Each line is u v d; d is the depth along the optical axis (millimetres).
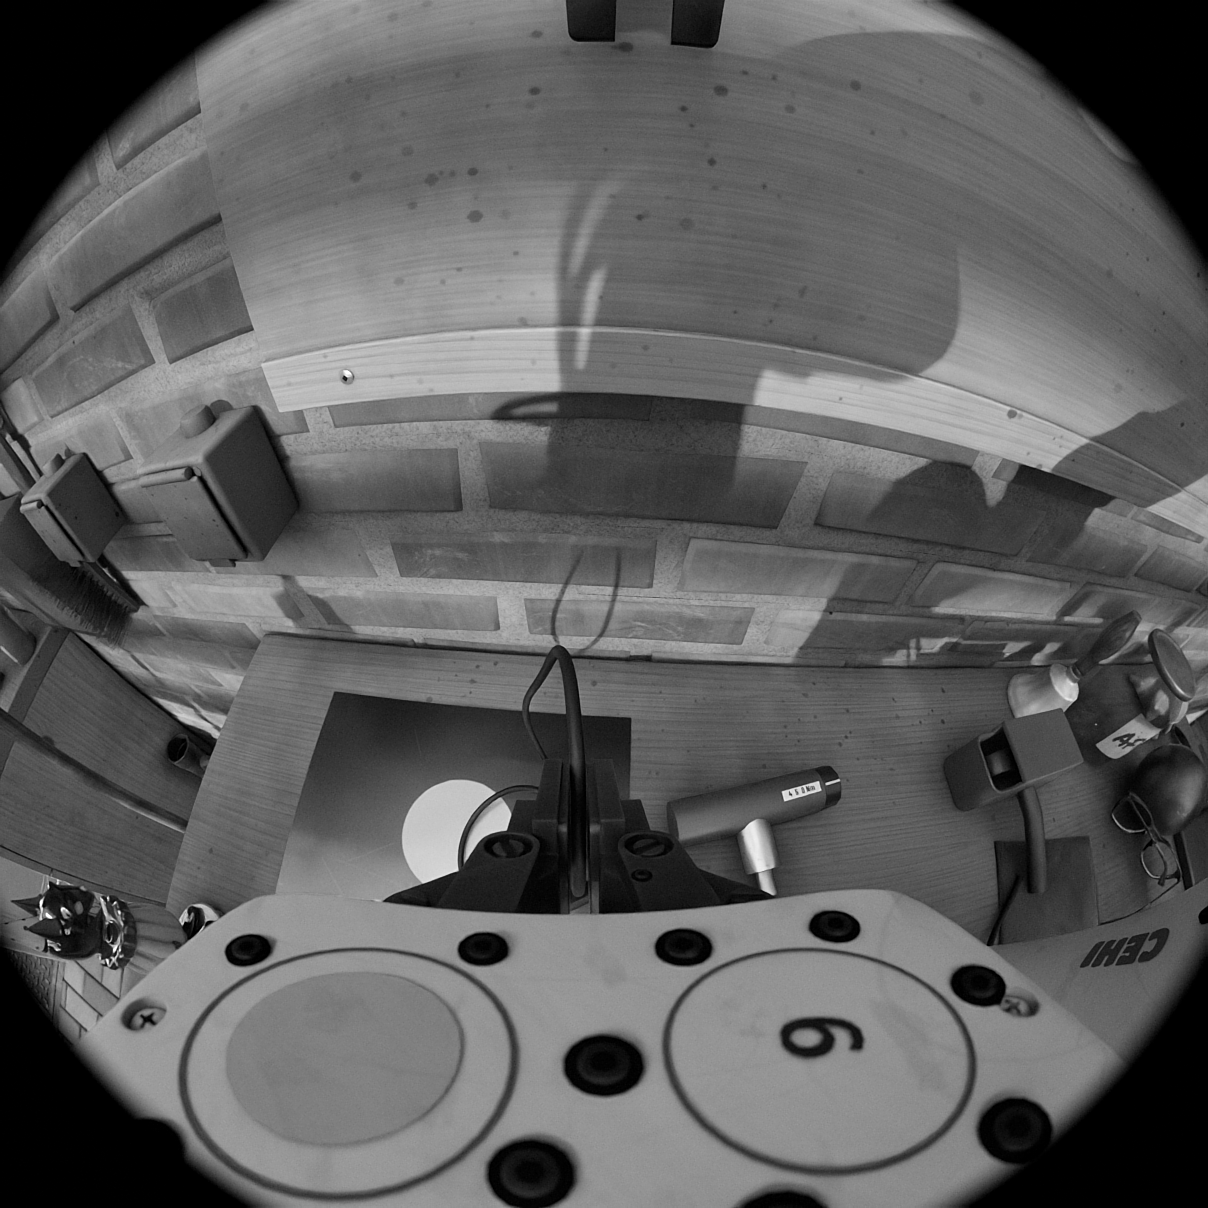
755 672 378
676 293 151
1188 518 173
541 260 142
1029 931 215
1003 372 150
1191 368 100
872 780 315
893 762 323
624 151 109
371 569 316
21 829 279
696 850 287
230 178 93
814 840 288
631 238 135
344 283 143
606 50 78
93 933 105
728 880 74
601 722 347
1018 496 228
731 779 320
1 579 249
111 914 134
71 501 197
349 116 88
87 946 97
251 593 343
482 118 97
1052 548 253
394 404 212
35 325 113
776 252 133
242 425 193
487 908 58
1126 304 98
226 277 142
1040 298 117
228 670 486
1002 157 77
